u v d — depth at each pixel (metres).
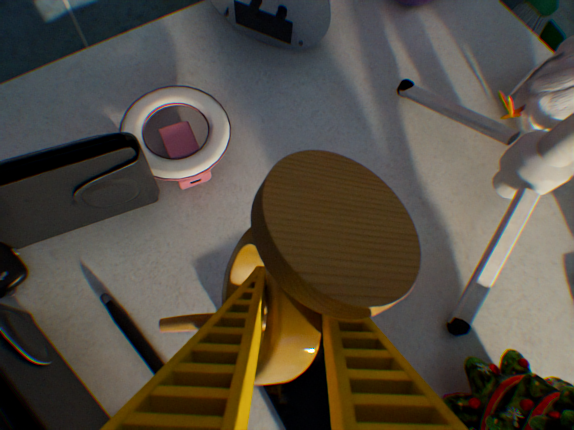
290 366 0.134
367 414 0.084
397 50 0.398
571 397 0.199
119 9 0.409
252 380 0.107
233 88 0.363
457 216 0.337
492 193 0.349
